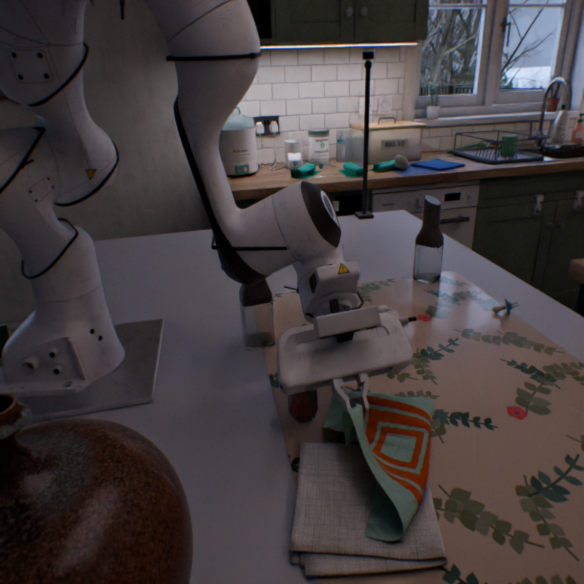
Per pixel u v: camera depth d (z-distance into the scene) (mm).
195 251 1402
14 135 639
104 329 791
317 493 546
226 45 498
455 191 2173
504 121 2736
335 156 2585
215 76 512
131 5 2120
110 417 707
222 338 915
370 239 1447
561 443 621
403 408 658
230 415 701
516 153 2274
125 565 336
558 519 515
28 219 658
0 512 334
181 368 823
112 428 441
